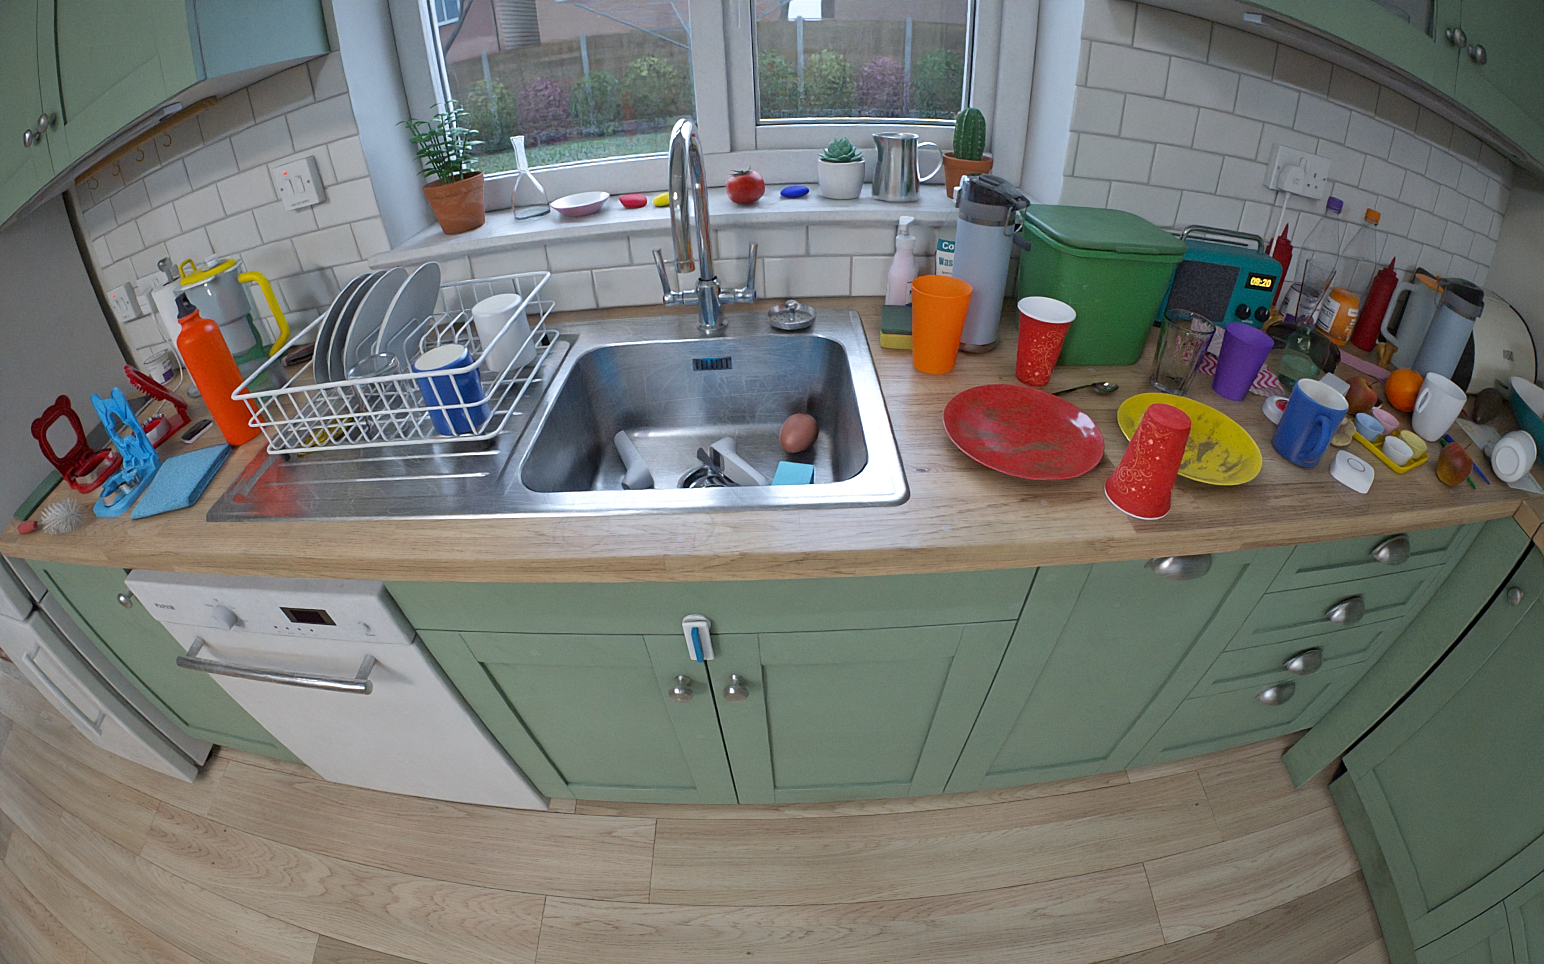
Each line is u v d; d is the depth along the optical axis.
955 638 0.748
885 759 0.994
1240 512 0.597
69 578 0.722
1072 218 0.793
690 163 0.788
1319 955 0.792
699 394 0.994
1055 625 0.739
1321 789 1.093
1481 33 0.363
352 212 0.902
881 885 1.091
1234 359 0.744
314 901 0.988
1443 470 0.606
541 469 0.755
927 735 0.931
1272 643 0.818
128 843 0.955
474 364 0.656
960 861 1.117
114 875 0.865
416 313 0.863
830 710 0.873
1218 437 0.697
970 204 0.746
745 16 0.906
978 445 0.692
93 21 0.350
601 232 0.935
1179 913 0.958
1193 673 0.851
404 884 1.057
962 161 0.929
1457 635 0.713
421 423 0.800
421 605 0.702
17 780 0.930
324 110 0.778
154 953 0.750
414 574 0.603
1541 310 0.734
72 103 0.419
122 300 0.909
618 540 0.603
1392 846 0.791
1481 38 0.369
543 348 0.957
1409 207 0.846
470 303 1.036
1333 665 0.896
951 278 0.805
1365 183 0.835
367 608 0.681
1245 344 0.718
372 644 0.741
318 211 0.891
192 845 1.016
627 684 0.823
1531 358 0.758
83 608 0.785
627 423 1.022
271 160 0.817
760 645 0.748
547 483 0.770
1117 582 0.701
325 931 0.940
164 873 0.930
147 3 0.377
